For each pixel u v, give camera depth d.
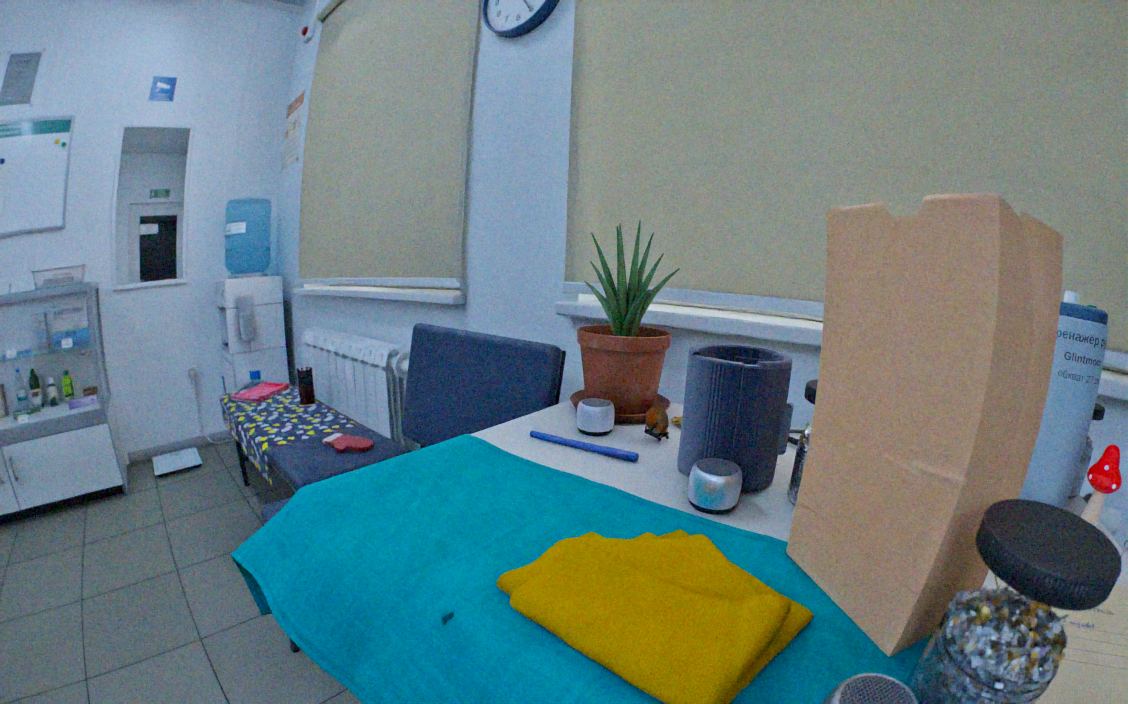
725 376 0.406
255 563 0.325
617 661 0.194
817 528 0.276
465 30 1.090
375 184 1.451
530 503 0.391
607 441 0.558
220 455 1.936
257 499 1.588
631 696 0.186
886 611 0.198
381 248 1.465
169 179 1.615
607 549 0.297
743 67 0.686
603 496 0.409
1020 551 0.104
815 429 0.287
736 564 0.303
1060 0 0.264
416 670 0.224
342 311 1.753
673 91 0.780
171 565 1.045
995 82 0.415
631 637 0.206
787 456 0.509
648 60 0.796
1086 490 0.413
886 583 0.203
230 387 1.962
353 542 0.301
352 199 1.567
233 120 1.825
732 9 0.665
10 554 0.684
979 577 0.192
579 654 0.216
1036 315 0.153
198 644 0.782
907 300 0.200
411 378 1.040
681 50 0.749
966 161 0.490
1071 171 0.367
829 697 0.140
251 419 1.346
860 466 0.238
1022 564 0.099
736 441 0.407
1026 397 0.159
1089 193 0.352
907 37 0.490
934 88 0.490
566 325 1.053
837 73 0.587
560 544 0.311
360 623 0.249
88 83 1.049
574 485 0.432
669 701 0.173
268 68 1.885
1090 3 0.219
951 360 0.173
